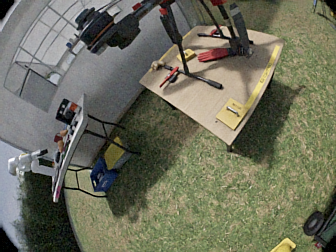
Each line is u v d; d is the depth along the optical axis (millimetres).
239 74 455
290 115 606
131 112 1598
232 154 779
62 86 872
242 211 569
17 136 569
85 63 930
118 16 828
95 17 84
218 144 863
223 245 496
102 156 1606
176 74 665
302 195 348
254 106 376
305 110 518
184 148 999
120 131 1571
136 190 1070
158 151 1122
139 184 1081
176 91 609
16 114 507
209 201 721
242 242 440
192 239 627
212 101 480
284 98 669
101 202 1252
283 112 649
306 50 541
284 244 222
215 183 758
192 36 770
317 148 382
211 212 675
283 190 466
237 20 267
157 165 1067
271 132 668
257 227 448
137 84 1508
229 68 494
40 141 883
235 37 357
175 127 1129
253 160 679
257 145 700
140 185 1063
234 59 496
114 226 1006
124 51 1138
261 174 609
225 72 498
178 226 731
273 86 753
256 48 446
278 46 371
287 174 486
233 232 520
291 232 250
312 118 467
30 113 673
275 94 726
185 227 695
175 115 1184
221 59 539
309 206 259
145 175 1089
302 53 587
